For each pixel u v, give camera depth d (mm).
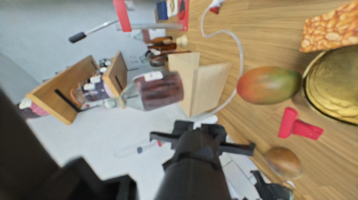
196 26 440
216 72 325
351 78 123
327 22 83
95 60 974
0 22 540
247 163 322
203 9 365
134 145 385
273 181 267
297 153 225
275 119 258
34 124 459
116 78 523
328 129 163
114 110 554
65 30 717
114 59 669
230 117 430
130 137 414
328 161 171
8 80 606
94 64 927
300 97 194
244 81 232
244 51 280
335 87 140
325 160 176
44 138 394
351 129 136
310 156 200
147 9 899
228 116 440
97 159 337
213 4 293
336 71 134
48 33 673
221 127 137
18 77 669
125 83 758
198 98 377
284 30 182
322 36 89
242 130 386
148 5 881
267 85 186
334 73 137
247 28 249
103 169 312
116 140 401
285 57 197
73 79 567
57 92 422
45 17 613
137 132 435
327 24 83
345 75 127
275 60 217
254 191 259
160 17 704
